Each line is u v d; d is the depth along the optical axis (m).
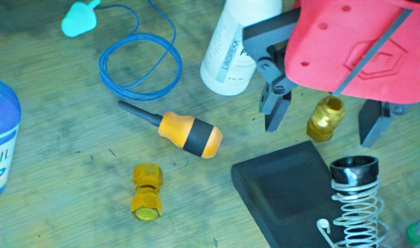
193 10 1.301
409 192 1.241
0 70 1.190
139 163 1.172
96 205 1.133
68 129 1.172
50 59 1.213
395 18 0.721
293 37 0.758
